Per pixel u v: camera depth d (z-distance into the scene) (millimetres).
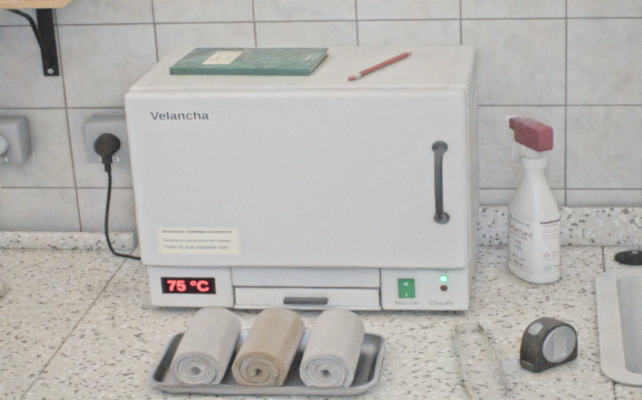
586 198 2332
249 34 2302
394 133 1978
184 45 2322
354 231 2038
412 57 2141
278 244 2060
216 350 1888
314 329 1942
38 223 2471
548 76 2267
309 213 2037
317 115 1982
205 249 2077
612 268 2250
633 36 2226
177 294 2132
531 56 2258
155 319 2131
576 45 2243
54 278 2303
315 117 1984
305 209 2035
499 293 2173
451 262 2038
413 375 1918
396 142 1983
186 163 2032
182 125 2012
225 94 1991
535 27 2241
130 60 2342
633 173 2307
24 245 2433
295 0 2272
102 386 1922
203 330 1928
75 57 2352
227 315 1991
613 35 2230
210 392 1882
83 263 2361
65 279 2297
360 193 2016
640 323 2229
